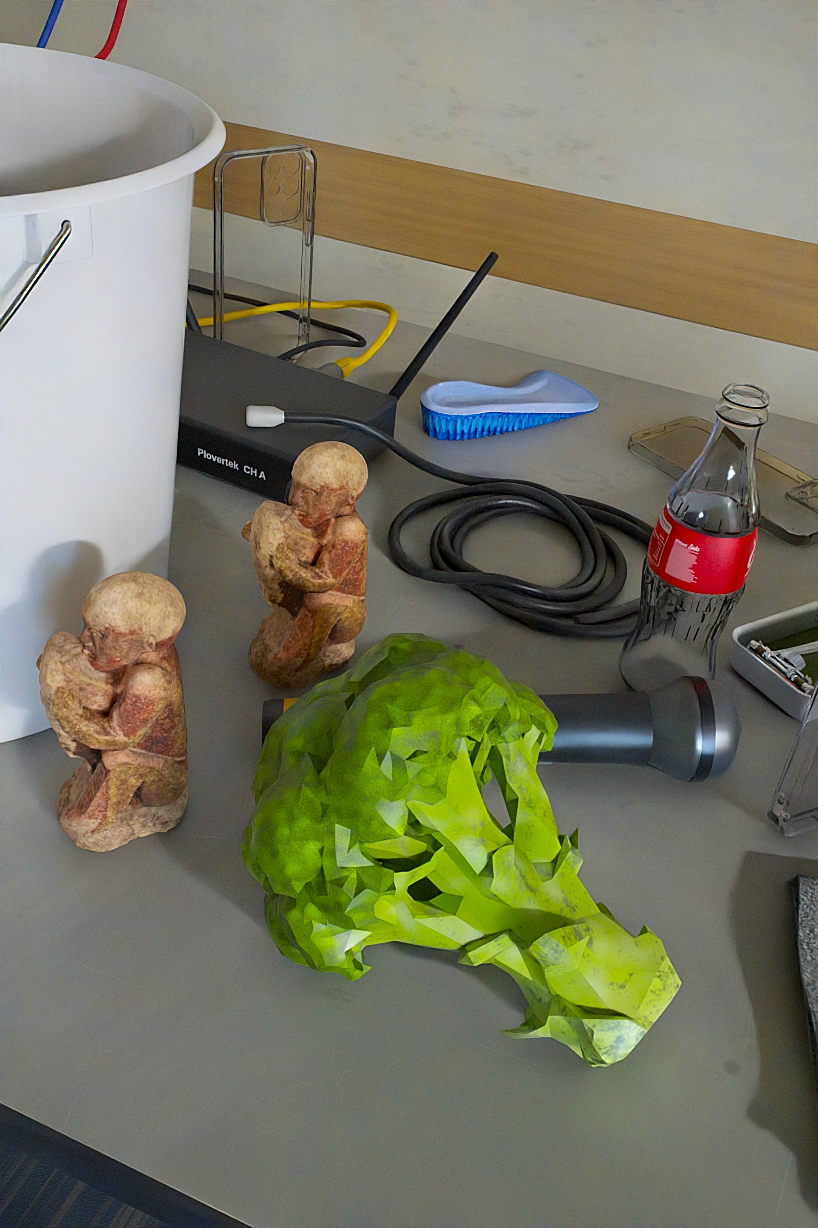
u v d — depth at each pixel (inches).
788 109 34.96
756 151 35.89
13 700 21.34
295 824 15.51
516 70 37.42
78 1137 15.89
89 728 18.25
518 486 30.59
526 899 16.49
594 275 39.58
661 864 20.97
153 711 18.26
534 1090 17.09
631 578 28.60
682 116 36.20
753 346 38.97
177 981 18.05
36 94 23.28
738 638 25.82
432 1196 15.68
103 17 42.01
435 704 15.31
